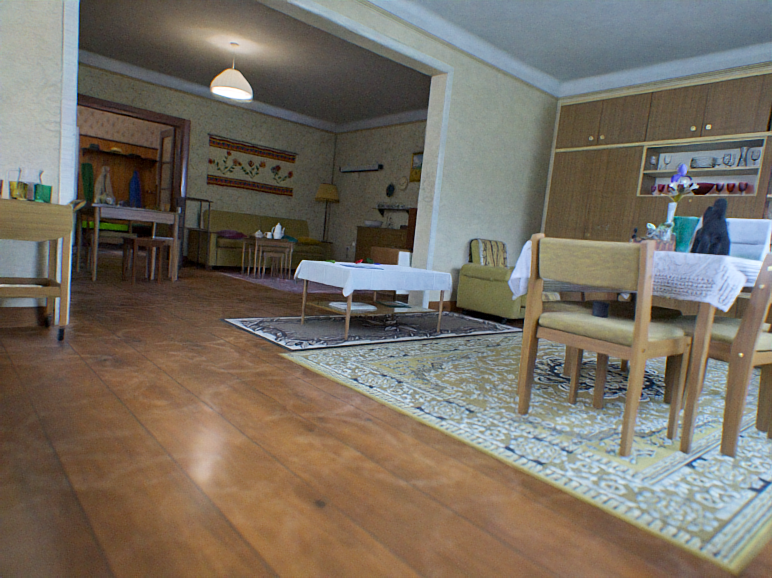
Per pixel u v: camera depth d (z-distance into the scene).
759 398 2.297
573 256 1.893
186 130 7.719
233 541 1.118
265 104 8.484
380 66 6.072
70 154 2.913
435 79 4.939
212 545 1.098
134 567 1.013
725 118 4.321
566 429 2.028
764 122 4.126
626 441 1.789
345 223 9.269
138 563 1.025
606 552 1.224
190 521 1.177
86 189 9.315
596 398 2.355
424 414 2.029
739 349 1.903
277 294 5.282
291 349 2.902
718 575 1.188
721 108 4.345
